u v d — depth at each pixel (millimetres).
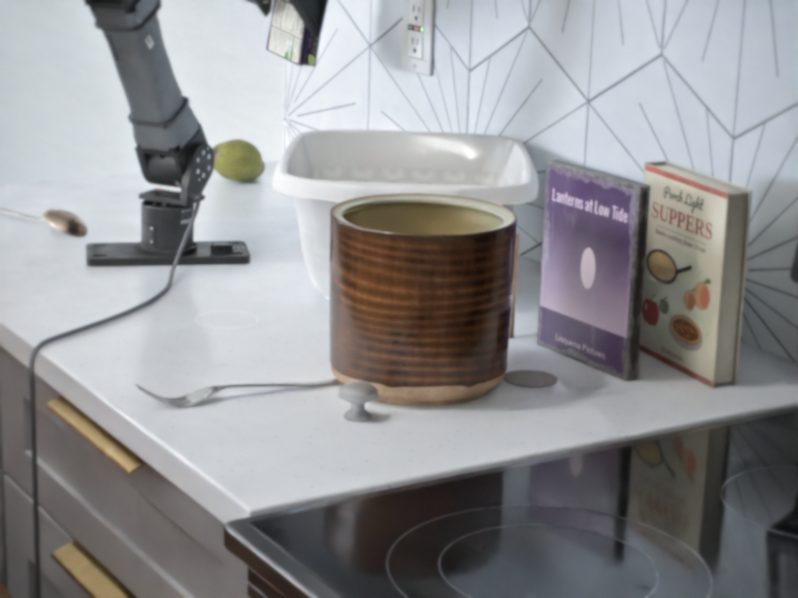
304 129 2550
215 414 1546
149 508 1580
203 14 2802
